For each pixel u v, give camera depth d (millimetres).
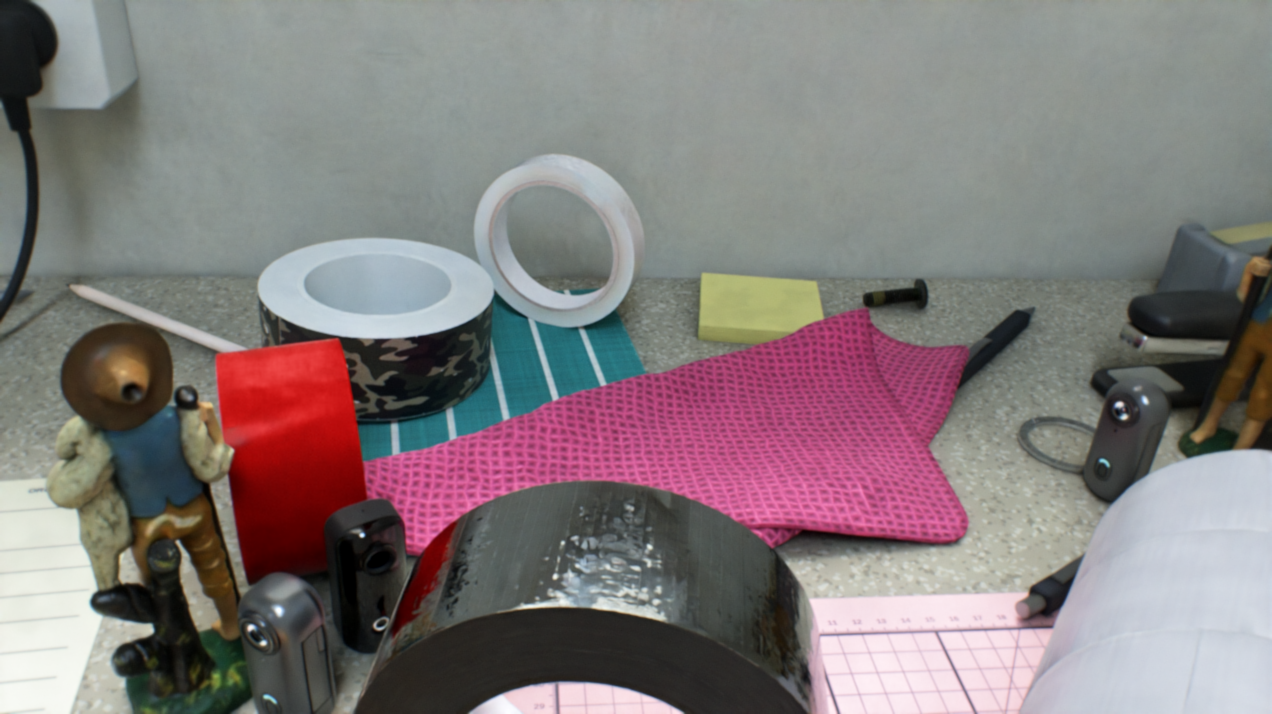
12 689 358
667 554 246
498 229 604
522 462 473
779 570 269
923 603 413
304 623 319
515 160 651
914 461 499
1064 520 470
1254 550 271
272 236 662
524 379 556
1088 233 713
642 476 474
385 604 369
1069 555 448
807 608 275
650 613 227
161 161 632
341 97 622
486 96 630
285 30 600
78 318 601
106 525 312
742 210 682
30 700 354
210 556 346
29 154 554
